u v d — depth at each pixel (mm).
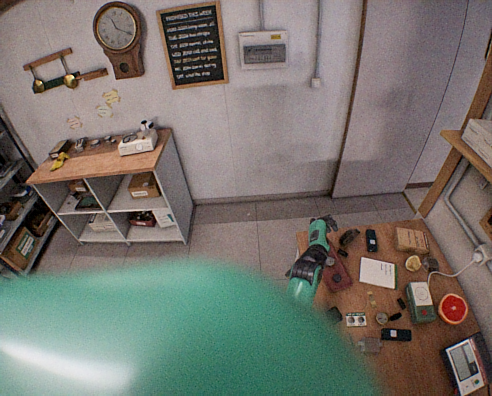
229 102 1622
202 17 1213
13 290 66
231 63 1429
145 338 56
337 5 1152
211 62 1413
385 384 493
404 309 650
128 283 70
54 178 1401
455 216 697
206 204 2329
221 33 1279
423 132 1704
